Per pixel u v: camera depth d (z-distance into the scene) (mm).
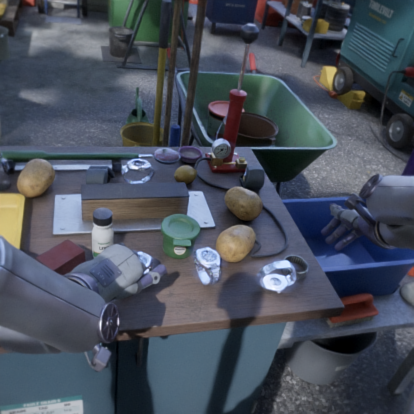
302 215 1487
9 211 987
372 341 1520
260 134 2153
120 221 1005
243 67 1109
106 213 861
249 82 2492
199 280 905
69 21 4641
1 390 1033
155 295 858
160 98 2020
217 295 880
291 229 1083
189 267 931
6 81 3304
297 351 1577
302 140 2164
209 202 1124
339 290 1313
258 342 1162
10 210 990
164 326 805
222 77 2443
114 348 1036
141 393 1181
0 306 366
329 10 4417
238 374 1238
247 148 1377
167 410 1268
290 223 1102
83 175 1141
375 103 3944
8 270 359
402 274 1337
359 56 3768
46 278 413
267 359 1225
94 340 489
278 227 1082
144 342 1048
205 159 1239
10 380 1018
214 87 2448
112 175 1117
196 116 1966
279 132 2353
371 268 1271
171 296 861
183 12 4394
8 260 361
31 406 1099
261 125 2137
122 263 674
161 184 1042
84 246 937
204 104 2460
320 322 1281
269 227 1077
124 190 1003
